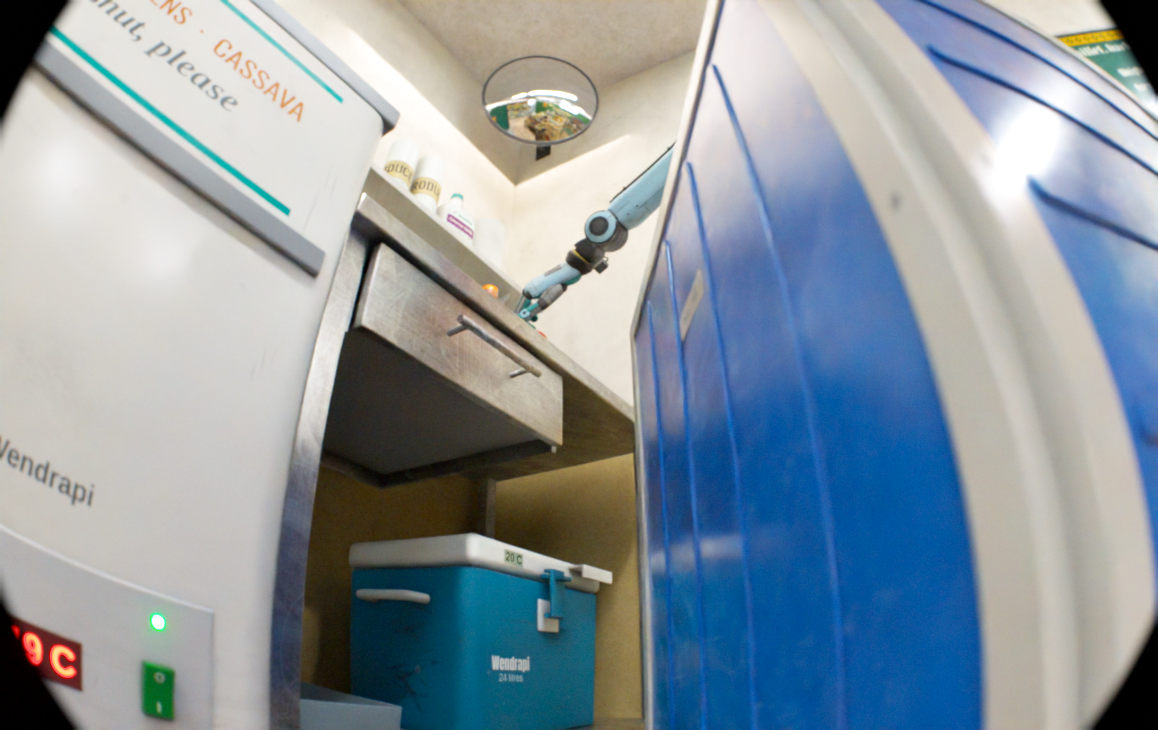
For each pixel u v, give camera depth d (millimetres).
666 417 456
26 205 200
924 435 131
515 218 2128
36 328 205
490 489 1501
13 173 187
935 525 121
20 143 190
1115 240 123
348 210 484
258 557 316
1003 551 90
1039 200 122
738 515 268
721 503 305
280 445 361
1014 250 104
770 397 244
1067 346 90
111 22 251
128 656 201
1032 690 68
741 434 280
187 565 266
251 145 387
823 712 159
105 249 259
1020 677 73
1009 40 209
